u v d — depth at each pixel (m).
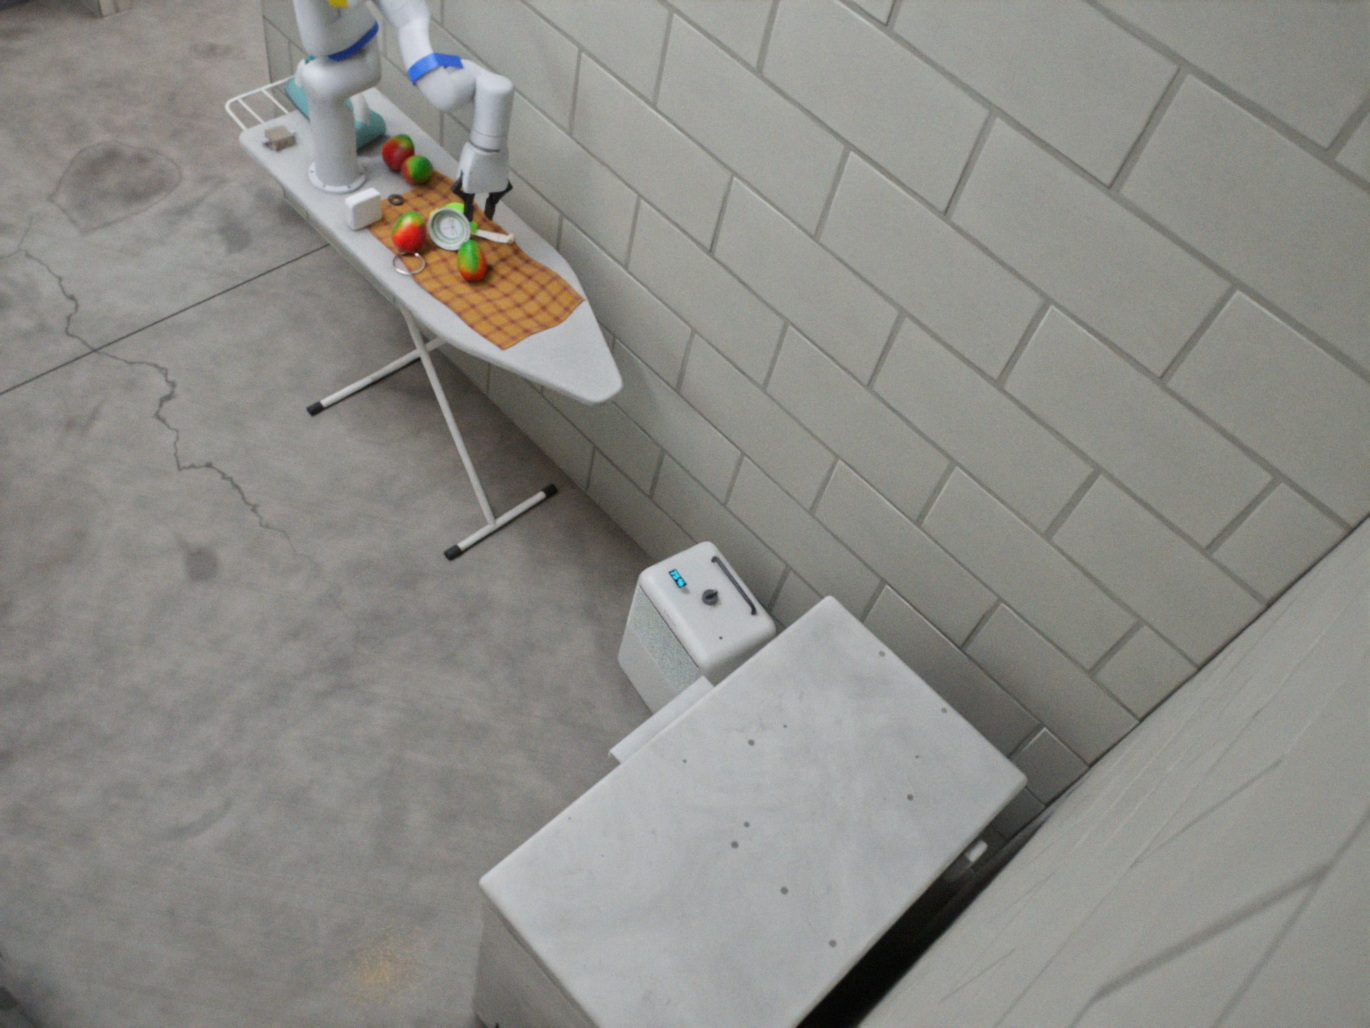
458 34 2.860
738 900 2.111
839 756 2.296
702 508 3.161
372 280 3.897
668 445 3.122
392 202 2.876
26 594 3.126
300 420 3.566
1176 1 1.628
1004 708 2.677
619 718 3.196
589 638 3.315
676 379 2.939
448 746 3.078
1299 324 1.737
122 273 3.767
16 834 2.793
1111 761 2.205
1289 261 1.699
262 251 3.911
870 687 2.391
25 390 3.471
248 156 4.141
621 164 2.666
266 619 3.194
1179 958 0.594
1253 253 1.731
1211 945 0.563
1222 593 2.081
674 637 2.861
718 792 2.216
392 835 2.930
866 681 2.397
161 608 3.164
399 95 3.194
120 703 3.006
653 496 3.316
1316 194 1.625
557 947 2.019
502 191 2.670
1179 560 2.112
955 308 2.184
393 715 3.101
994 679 2.652
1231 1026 0.440
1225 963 0.519
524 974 2.158
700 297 2.706
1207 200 1.740
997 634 2.565
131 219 3.897
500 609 3.321
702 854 2.147
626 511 3.467
